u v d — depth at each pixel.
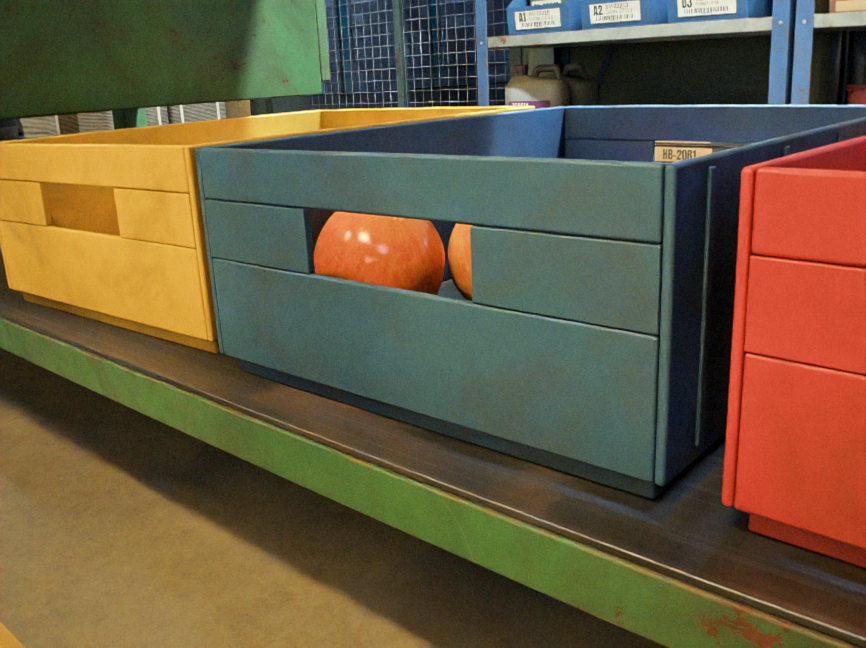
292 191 0.434
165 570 0.675
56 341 0.623
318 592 0.637
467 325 0.376
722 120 0.668
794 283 0.273
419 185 0.374
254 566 0.675
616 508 0.339
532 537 0.337
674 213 0.298
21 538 0.732
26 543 0.724
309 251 0.439
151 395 0.536
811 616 0.266
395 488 0.389
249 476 0.832
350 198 0.406
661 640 0.305
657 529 0.322
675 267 0.304
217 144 0.524
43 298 0.705
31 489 0.824
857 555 0.288
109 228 0.791
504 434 0.378
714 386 0.352
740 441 0.301
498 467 0.380
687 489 0.351
